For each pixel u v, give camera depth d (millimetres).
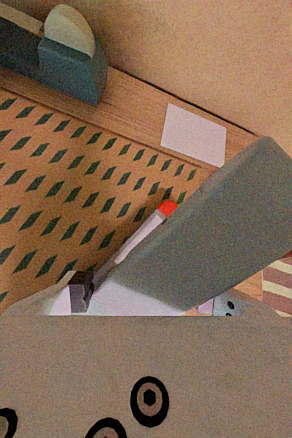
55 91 246
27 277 188
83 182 228
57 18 185
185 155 287
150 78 310
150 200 250
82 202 222
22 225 197
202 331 54
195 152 293
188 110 312
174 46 261
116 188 239
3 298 178
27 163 214
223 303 90
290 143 375
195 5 219
